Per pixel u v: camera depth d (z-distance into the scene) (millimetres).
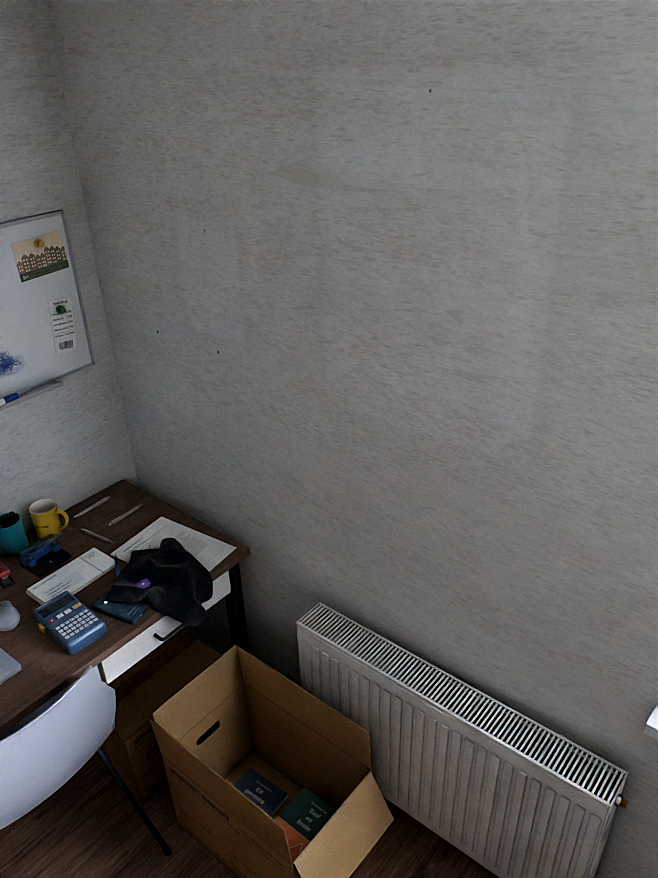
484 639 1649
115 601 1823
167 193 1724
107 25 1618
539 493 1381
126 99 1680
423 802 1848
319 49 1290
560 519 1374
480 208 1217
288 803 2124
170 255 1814
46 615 1754
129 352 2130
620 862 1661
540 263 1188
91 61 1705
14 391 1961
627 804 1569
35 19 1711
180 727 1944
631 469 1234
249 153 1502
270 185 1501
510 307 1258
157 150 1684
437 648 1771
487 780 1641
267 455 1896
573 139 1072
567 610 1455
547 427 1309
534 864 1650
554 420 1294
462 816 1759
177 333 1933
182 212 1717
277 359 1713
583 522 1343
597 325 1168
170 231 1775
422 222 1302
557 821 1533
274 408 1797
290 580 2073
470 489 1490
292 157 1433
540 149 1110
